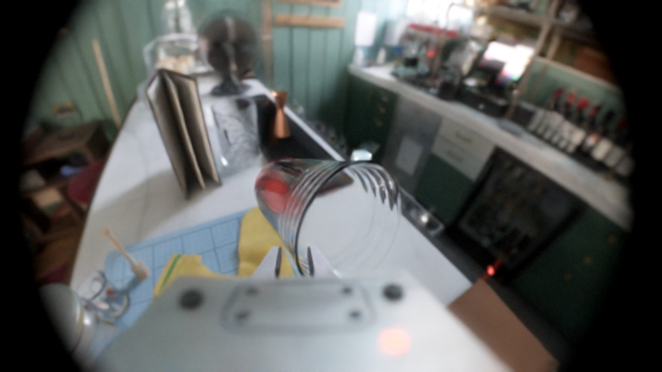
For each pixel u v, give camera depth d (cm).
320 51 194.8
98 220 34.7
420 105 164.7
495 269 139.0
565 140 101.0
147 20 116.6
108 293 21.1
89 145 110.4
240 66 84.4
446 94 140.3
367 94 210.3
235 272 30.9
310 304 5.0
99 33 105.0
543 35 93.7
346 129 258.9
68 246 128.9
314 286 5.8
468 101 140.1
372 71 196.7
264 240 34.4
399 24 195.8
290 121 69.7
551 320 105.7
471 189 146.3
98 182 42.6
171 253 31.9
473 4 120.6
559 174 92.0
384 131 205.0
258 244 33.7
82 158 123.6
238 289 5.4
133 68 128.5
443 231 177.1
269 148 56.7
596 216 80.5
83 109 122.5
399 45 210.0
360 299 5.3
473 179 140.3
